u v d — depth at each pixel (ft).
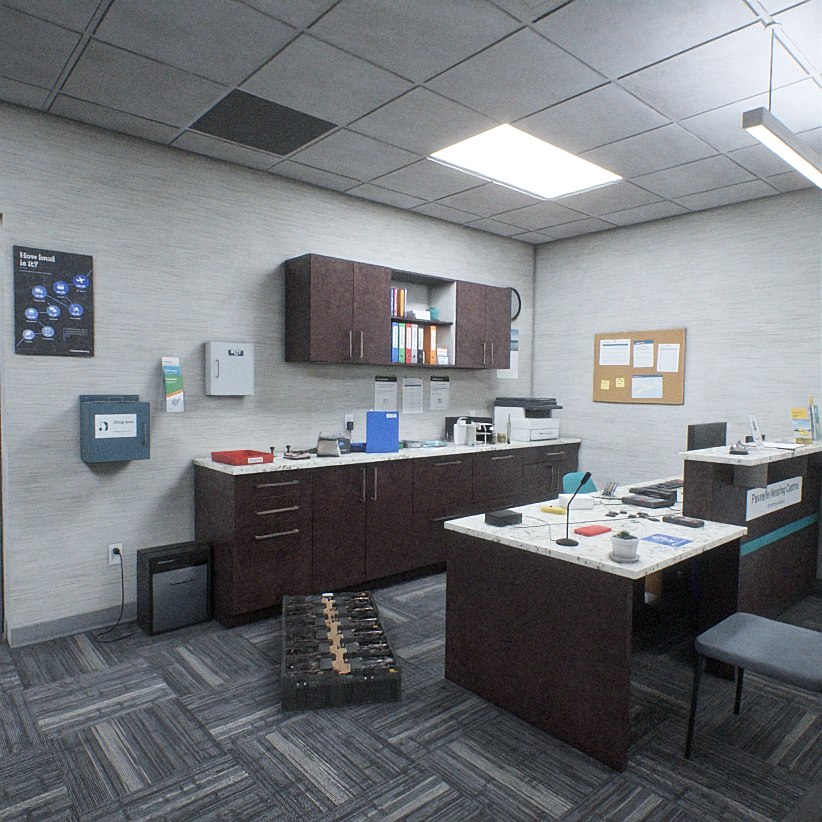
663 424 15.822
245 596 10.814
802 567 12.554
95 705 8.270
